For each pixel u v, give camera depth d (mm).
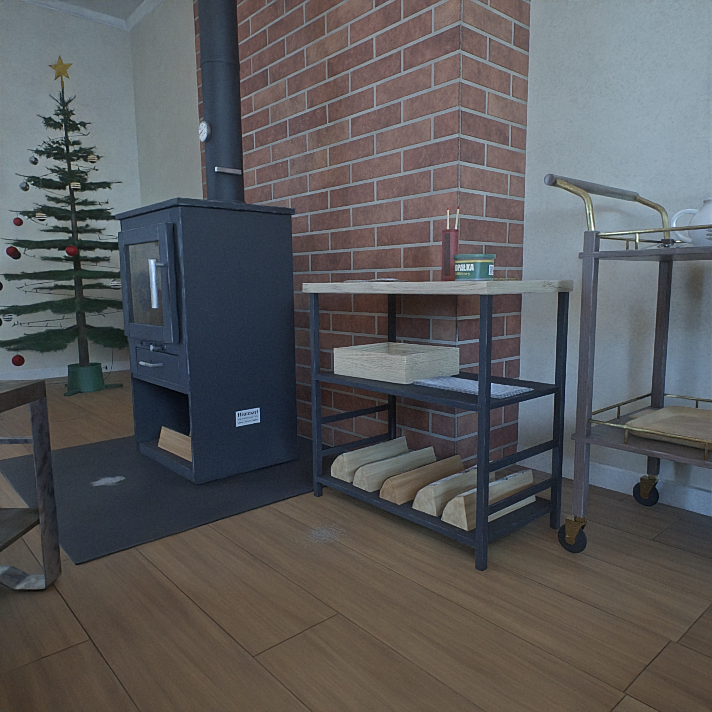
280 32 2206
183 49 3540
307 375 2298
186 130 3619
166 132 3838
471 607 1125
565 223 1779
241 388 1864
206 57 1913
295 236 2266
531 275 1886
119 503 1665
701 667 947
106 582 1237
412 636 1036
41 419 1182
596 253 1219
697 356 1536
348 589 1196
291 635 1043
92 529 1491
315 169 2129
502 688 902
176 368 1805
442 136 1670
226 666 961
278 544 1405
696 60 1471
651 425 1356
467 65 1625
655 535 1433
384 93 1827
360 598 1162
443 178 1682
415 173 1762
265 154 2366
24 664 974
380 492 1522
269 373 1931
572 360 1807
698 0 1455
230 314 1812
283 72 2217
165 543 1418
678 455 1138
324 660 973
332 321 2142
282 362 1962
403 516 1431
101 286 3473
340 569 1280
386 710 859
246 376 1872
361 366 1570
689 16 1473
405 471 1661
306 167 2168
